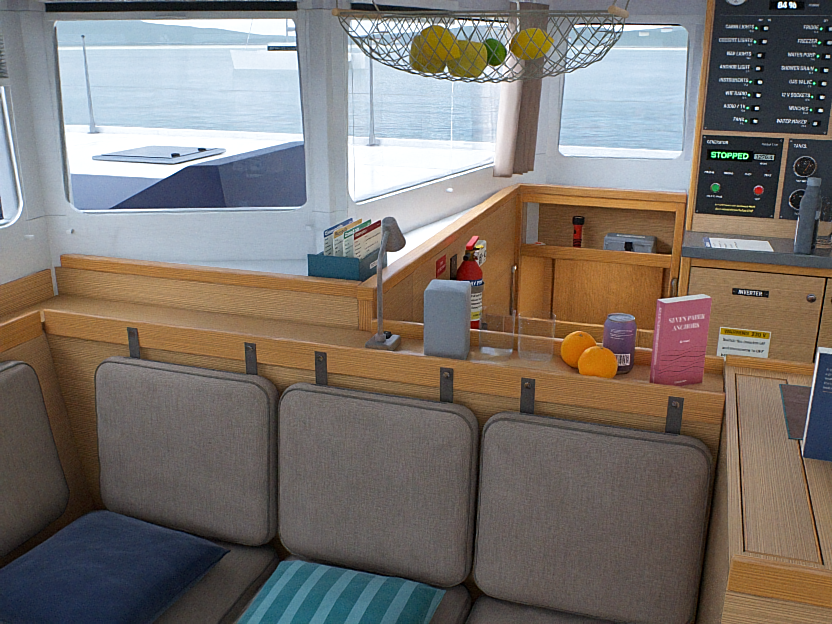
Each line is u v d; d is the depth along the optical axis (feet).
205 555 5.676
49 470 6.270
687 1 10.302
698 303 5.199
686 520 4.970
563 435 5.123
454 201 9.295
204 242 7.255
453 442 5.350
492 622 5.372
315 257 6.546
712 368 5.548
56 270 7.224
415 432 5.413
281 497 5.893
